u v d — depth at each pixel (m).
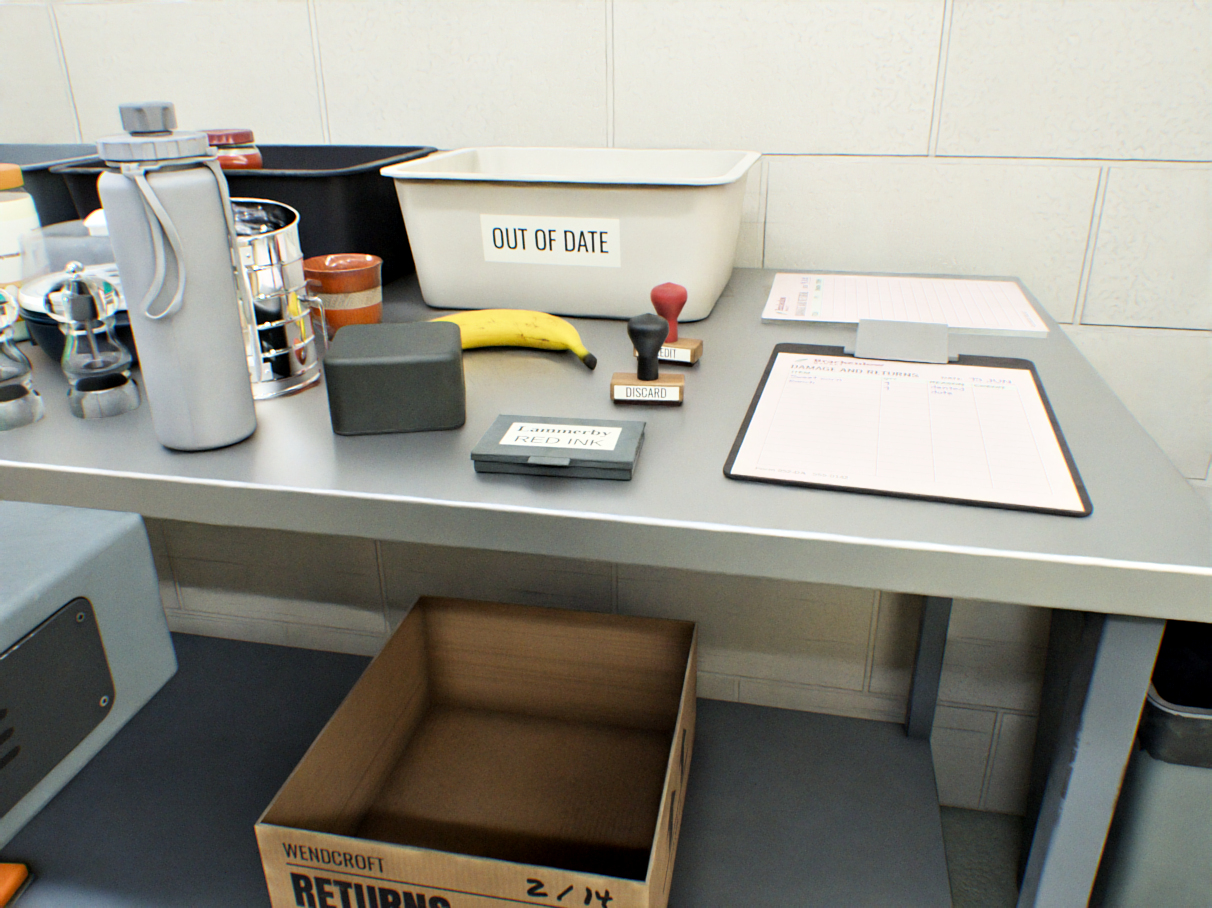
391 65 1.244
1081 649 0.608
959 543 0.539
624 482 0.618
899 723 1.417
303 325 0.785
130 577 0.370
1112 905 0.954
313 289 0.896
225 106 1.314
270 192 1.005
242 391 0.677
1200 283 1.144
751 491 0.604
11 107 1.383
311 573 1.614
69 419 0.735
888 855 1.185
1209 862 0.896
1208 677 1.219
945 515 0.571
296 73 1.275
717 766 1.334
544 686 1.409
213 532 1.623
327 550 1.587
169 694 1.495
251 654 1.593
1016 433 0.681
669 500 0.593
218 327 0.647
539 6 1.177
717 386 0.795
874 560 0.548
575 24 1.177
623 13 1.160
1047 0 1.061
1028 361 0.838
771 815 1.249
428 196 0.975
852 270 1.225
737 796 1.281
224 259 0.642
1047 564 0.527
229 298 0.652
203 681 1.525
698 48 1.158
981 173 1.147
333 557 1.591
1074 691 0.615
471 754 1.356
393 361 0.679
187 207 0.607
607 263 0.963
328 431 0.707
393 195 1.117
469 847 1.198
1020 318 0.959
